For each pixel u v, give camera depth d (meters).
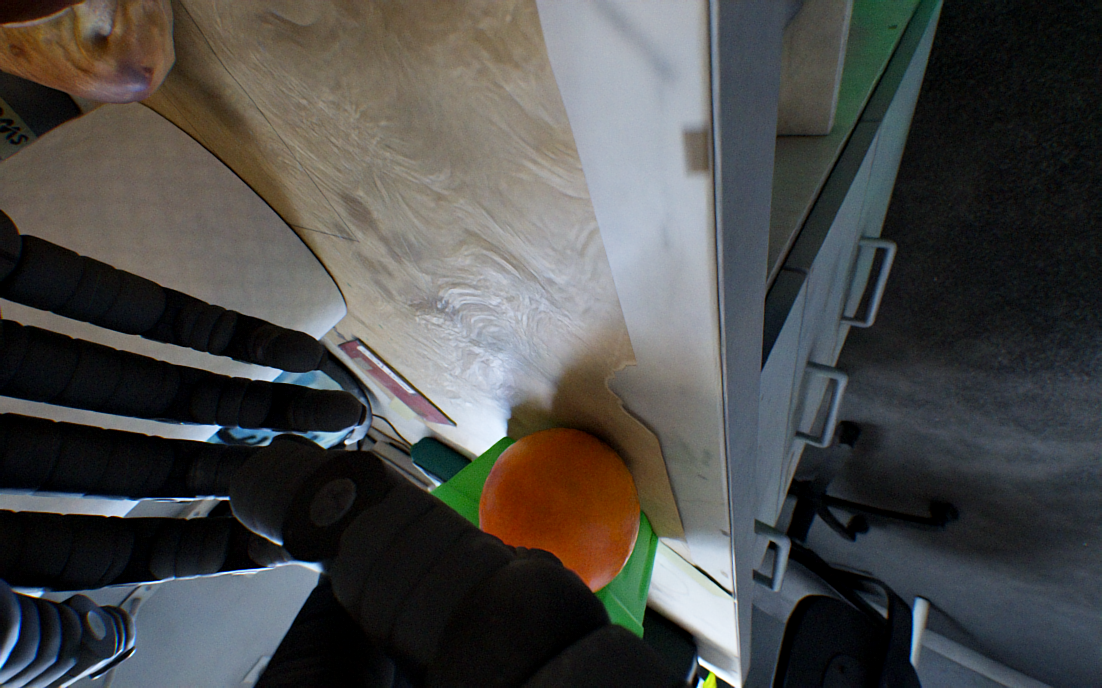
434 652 0.051
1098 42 0.560
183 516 0.603
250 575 0.689
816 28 0.339
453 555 0.058
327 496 0.069
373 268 0.182
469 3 0.073
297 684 0.056
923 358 1.019
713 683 1.575
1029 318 0.842
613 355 0.128
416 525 0.062
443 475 0.392
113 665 0.121
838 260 0.421
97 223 0.162
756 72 0.074
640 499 0.214
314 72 0.108
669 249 0.090
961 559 1.495
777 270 0.316
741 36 0.065
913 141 0.739
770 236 0.328
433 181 0.115
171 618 0.633
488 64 0.078
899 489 1.400
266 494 0.075
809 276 0.316
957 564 1.527
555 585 0.053
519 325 0.148
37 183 0.161
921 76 0.576
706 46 0.061
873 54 0.448
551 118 0.080
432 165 0.110
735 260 0.092
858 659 1.009
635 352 0.124
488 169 0.100
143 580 0.121
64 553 0.107
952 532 1.417
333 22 0.093
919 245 0.849
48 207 0.159
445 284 0.156
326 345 0.368
